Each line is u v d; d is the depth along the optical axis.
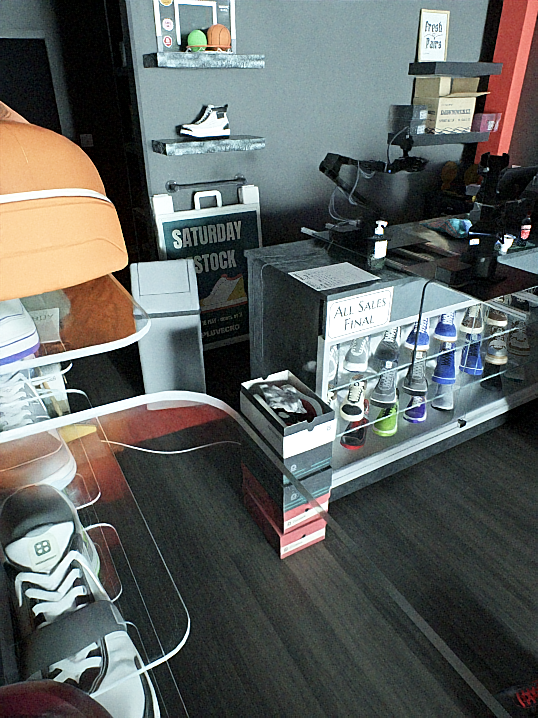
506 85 3.588
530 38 3.465
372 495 2.330
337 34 3.120
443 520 2.195
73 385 3.194
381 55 3.334
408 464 2.492
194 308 2.670
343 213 3.721
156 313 2.639
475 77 3.810
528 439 2.692
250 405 1.913
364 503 2.286
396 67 3.429
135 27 2.565
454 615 1.803
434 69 3.300
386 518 2.206
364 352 2.176
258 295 2.193
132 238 5.635
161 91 2.752
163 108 2.793
